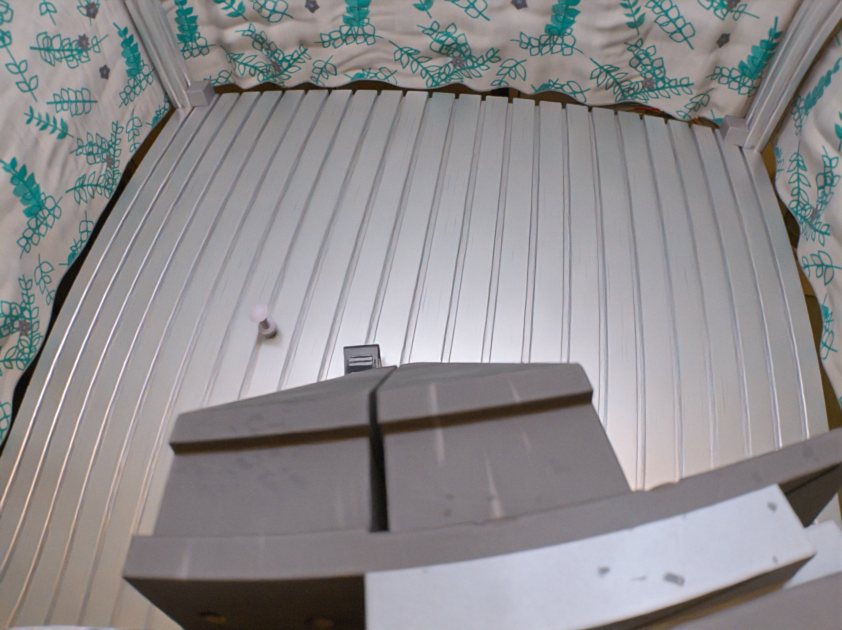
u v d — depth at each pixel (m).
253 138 0.784
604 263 0.623
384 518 0.060
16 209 0.555
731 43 0.622
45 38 0.542
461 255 0.654
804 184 0.607
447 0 0.678
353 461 0.054
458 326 0.590
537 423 0.056
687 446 0.500
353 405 0.058
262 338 0.612
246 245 0.671
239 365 0.582
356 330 0.595
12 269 0.559
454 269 0.629
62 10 0.557
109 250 0.700
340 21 0.732
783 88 0.611
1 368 0.555
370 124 0.777
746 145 0.716
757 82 0.653
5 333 0.546
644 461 0.498
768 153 1.003
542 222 0.658
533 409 0.057
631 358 0.556
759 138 0.701
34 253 0.606
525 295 0.605
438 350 0.576
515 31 0.712
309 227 0.678
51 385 0.581
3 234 0.543
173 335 0.608
